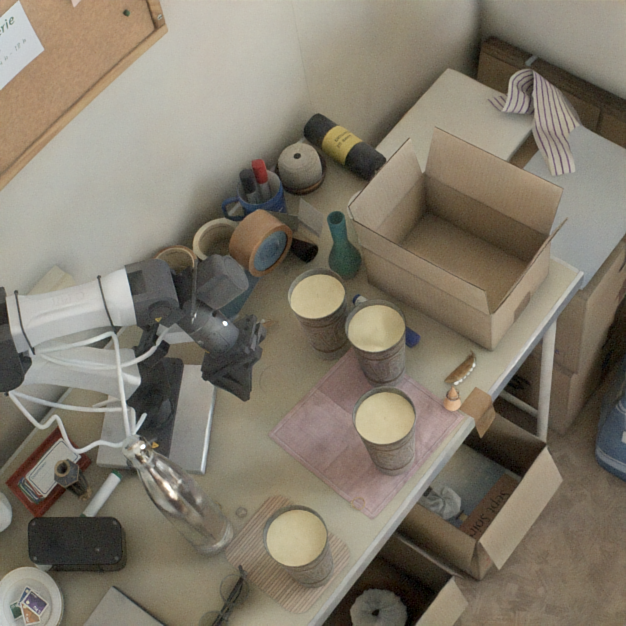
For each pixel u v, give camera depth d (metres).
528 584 2.292
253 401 1.675
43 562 1.441
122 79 1.470
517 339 1.746
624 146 2.356
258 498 1.587
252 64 1.747
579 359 2.175
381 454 1.523
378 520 1.576
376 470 1.617
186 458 1.600
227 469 1.611
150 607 1.483
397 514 1.582
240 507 1.574
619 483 2.423
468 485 2.331
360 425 1.509
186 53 1.574
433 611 2.006
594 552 2.334
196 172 1.763
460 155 1.727
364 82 2.112
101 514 1.559
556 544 2.343
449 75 2.238
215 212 1.877
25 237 1.441
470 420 1.668
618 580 2.299
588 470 2.440
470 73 2.520
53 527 1.469
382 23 2.051
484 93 2.220
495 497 2.317
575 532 2.359
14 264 1.445
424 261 1.584
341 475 1.611
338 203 1.884
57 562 1.447
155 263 1.381
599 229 2.031
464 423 1.665
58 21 1.268
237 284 1.419
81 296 1.324
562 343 2.160
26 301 1.300
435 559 2.115
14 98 1.266
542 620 2.248
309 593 1.507
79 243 1.567
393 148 2.129
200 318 1.437
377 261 1.711
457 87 2.222
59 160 1.432
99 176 1.534
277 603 1.499
